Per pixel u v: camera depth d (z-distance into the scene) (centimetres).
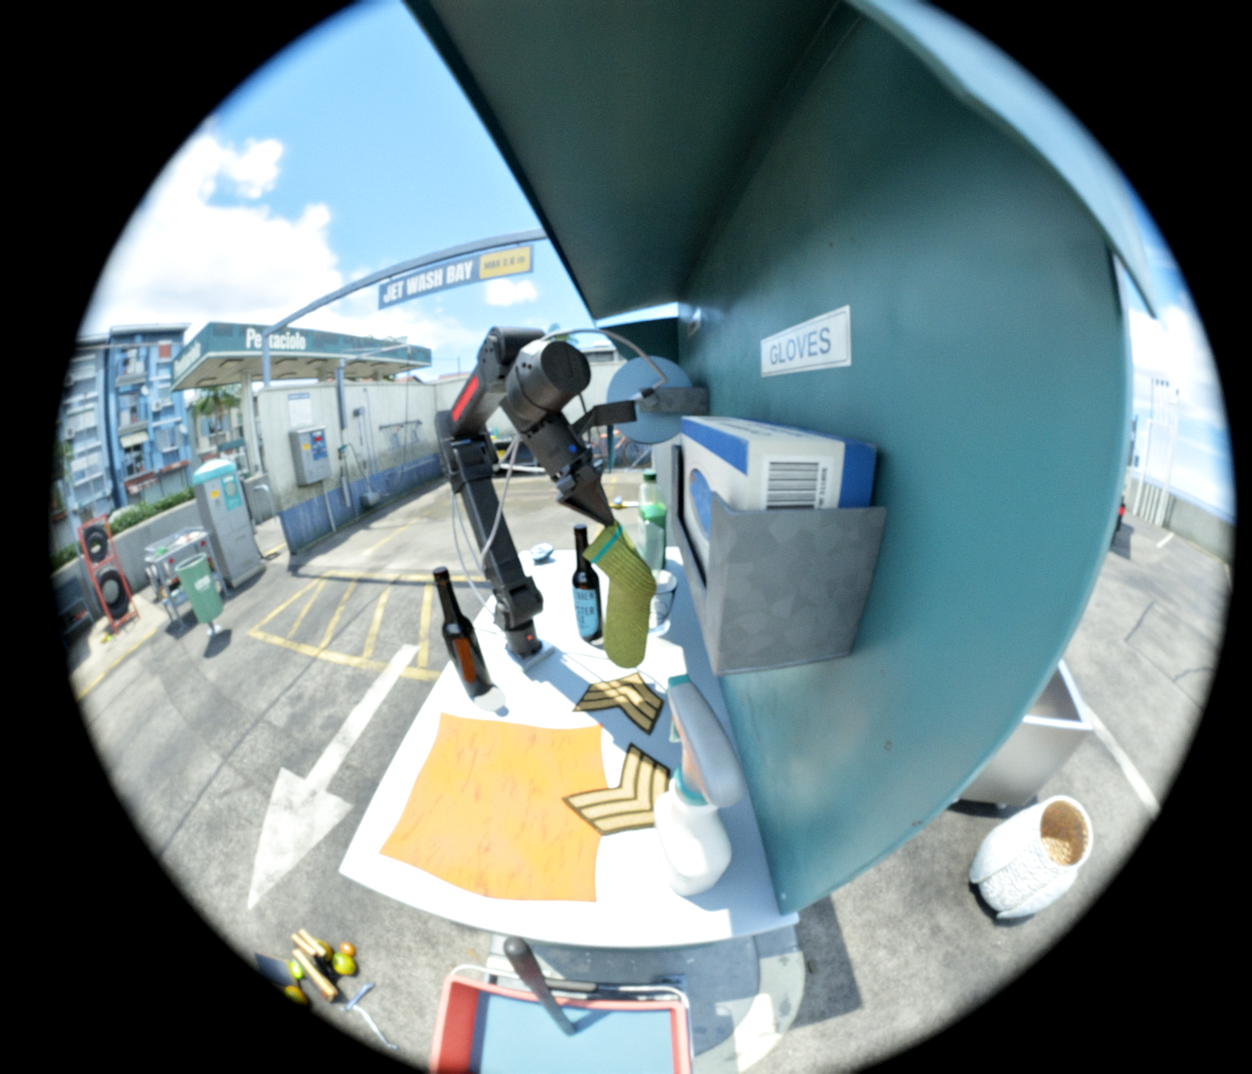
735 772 15.1
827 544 15.0
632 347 35.0
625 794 33.3
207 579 132.9
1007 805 55.6
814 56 6.4
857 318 14.7
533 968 13.1
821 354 19.2
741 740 37.8
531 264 240.3
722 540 15.8
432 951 35.3
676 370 54.7
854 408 16.7
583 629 62.2
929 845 59.6
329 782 83.5
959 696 8.7
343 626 195.0
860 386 15.7
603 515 42.3
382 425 509.1
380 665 164.7
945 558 10.6
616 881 22.8
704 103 13.7
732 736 41.6
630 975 35.5
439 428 50.4
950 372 9.3
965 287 7.2
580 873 23.4
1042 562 5.9
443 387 681.7
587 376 32.8
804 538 14.8
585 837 27.8
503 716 45.0
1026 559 6.6
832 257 15.3
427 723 41.3
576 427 38.7
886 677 13.7
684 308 70.8
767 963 34.9
